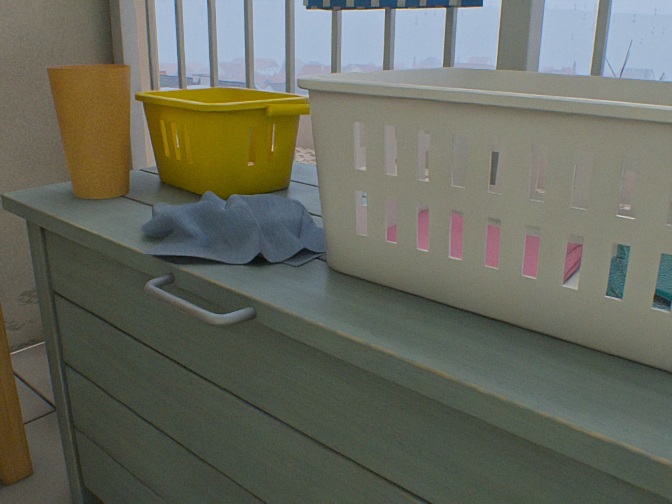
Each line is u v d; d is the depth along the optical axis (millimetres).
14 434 898
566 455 311
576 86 555
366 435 446
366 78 521
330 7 833
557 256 371
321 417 474
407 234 438
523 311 399
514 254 390
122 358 673
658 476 281
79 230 607
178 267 505
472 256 410
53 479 927
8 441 893
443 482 408
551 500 355
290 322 427
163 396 632
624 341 361
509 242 389
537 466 356
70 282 716
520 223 380
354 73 508
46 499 886
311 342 418
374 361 384
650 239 333
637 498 320
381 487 448
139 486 727
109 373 705
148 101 723
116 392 705
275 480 536
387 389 421
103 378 719
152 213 591
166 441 652
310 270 501
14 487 907
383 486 447
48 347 796
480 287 414
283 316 431
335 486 483
